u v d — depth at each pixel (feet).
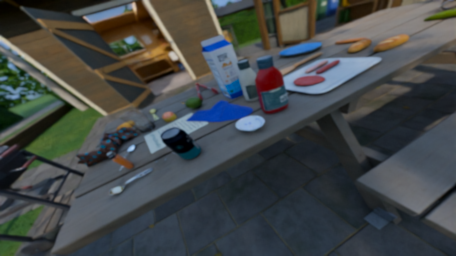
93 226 0.986
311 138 2.581
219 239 2.622
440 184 1.340
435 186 1.338
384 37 2.306
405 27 2.405
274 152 3.861
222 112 1.688
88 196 1.244
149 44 17.880
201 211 3.126
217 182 3.609
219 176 3.739
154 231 3.062
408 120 3.503
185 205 3.345
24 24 7.805
